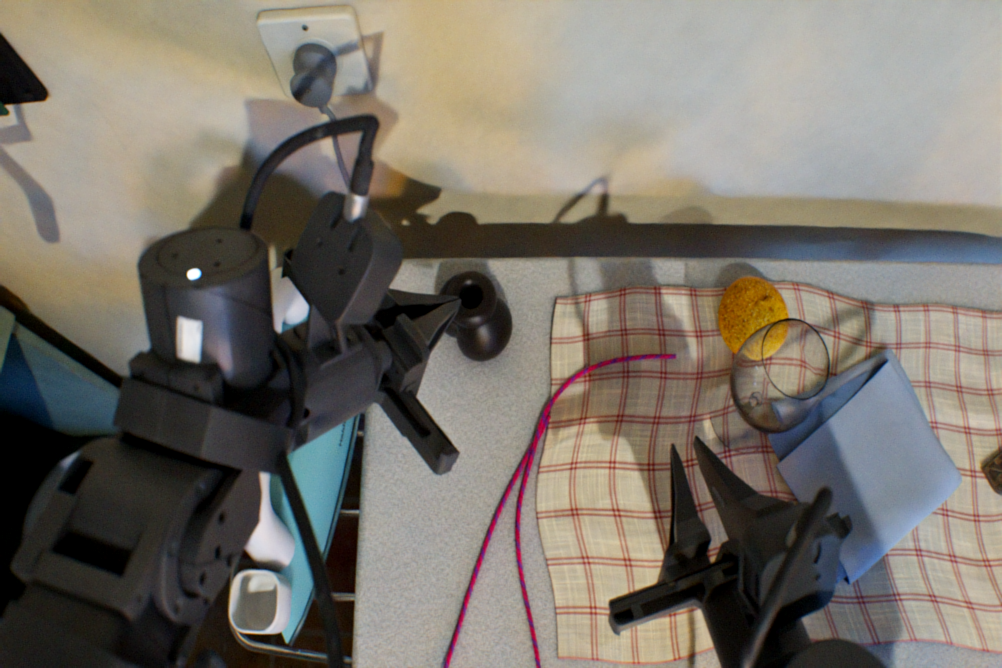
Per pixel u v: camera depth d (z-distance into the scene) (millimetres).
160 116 571
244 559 1393
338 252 313
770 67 535
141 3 458
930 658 524
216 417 270
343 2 474
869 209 720
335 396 352
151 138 597
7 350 924
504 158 648
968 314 633
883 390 591
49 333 1003
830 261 656
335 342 352
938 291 644
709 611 377
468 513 569
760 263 652
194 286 260
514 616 540
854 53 515
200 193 681
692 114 590
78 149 603
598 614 540
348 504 1438
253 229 749
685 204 719
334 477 569
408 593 546
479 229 763
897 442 576
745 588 330
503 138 621
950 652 525
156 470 253
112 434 1357
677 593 392
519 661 528
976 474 578
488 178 677
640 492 575
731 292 611
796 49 515
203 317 266
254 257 287
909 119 583
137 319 961
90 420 1262
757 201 712
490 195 704
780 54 521
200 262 278
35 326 977
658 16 491
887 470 568
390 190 691
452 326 590
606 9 486
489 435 593
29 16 457
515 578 551
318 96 500
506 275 646
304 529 272
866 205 713
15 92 511
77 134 584
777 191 694
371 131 283
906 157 634
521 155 644
